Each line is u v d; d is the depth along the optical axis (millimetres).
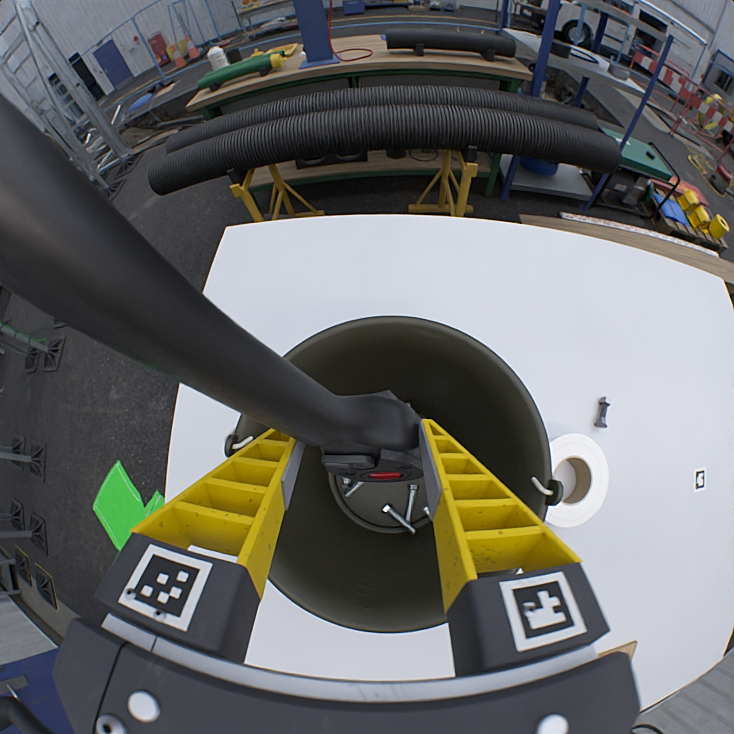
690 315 507
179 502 72
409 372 385
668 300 525
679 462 419
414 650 391
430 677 368
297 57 970
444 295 577
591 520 424
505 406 296
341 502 484
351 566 325
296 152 894
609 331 522
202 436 541
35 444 1447
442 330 304
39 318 1876
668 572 350
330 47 835
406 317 312
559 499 228
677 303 520
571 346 522
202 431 544
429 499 101
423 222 635
